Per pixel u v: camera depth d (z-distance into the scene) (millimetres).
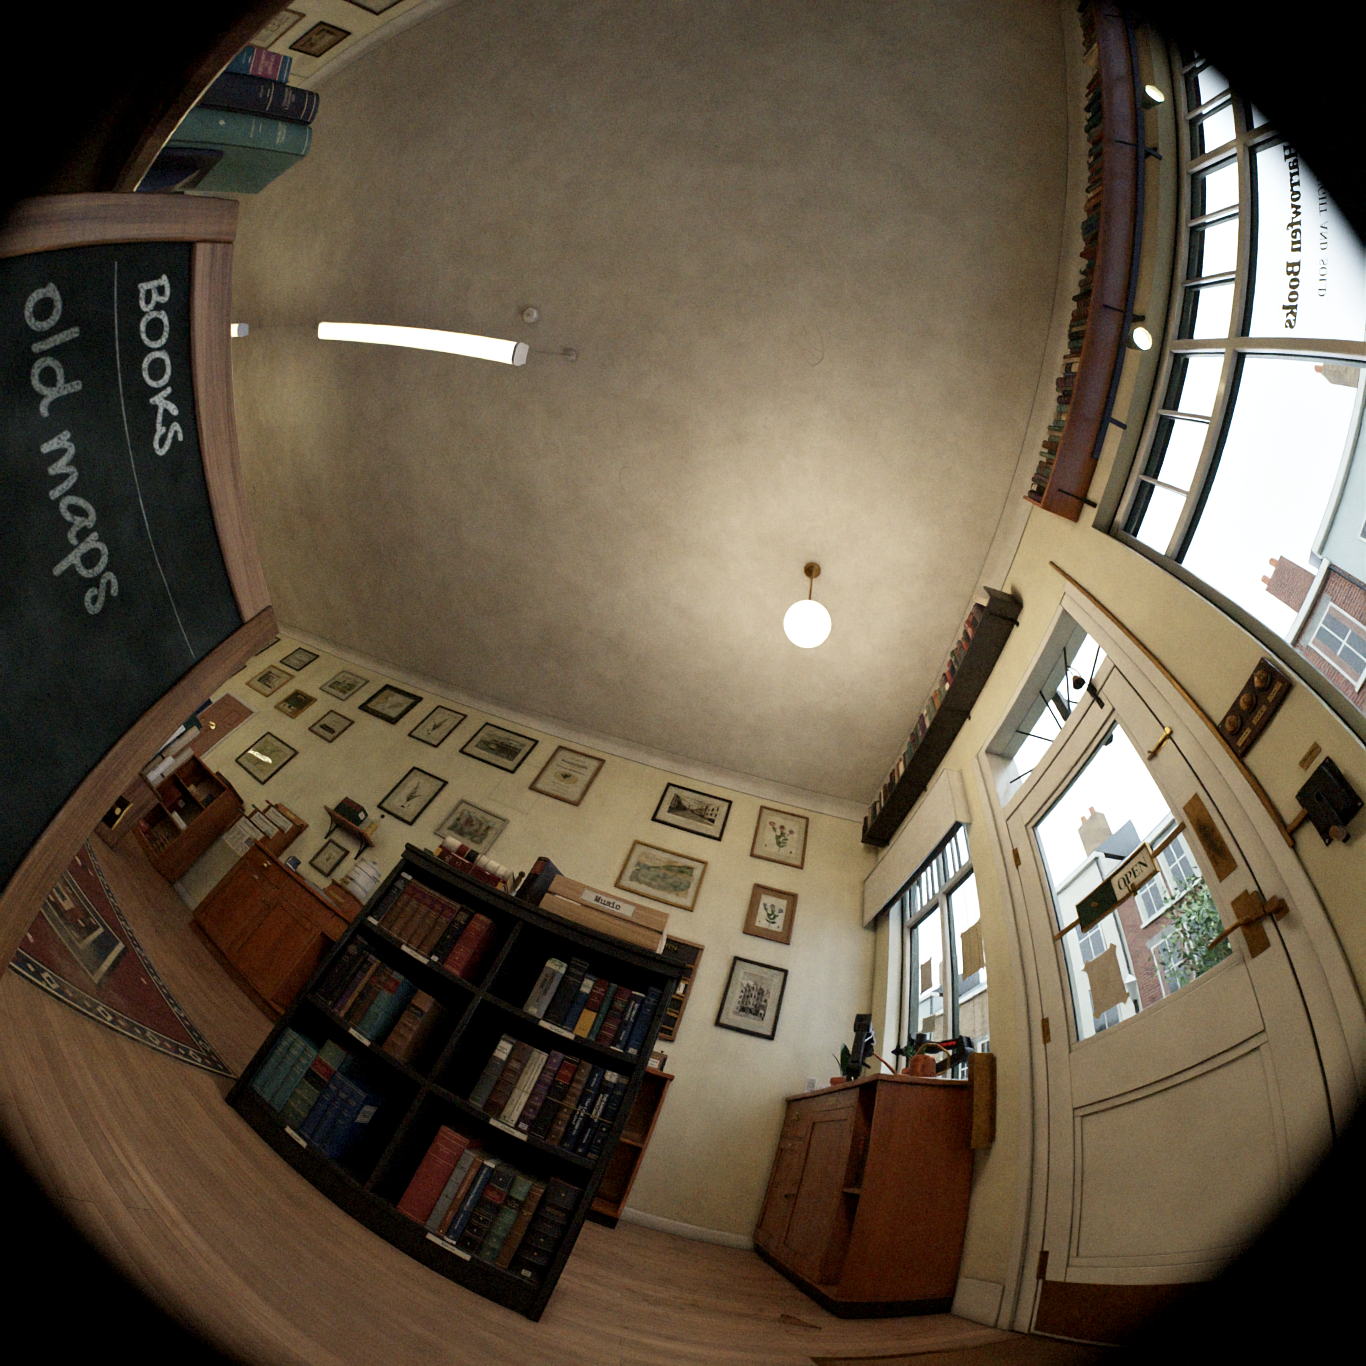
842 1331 366
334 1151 553
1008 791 1970
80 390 108
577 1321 353
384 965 1026
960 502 2300
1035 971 1176
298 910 2113
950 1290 436
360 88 1187
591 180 1760
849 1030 2314
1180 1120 303
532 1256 465
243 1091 565
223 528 314
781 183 1560
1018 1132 779
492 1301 339
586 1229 1033
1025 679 1933
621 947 1177
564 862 3295
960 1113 1041
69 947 383
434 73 1186
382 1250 355
